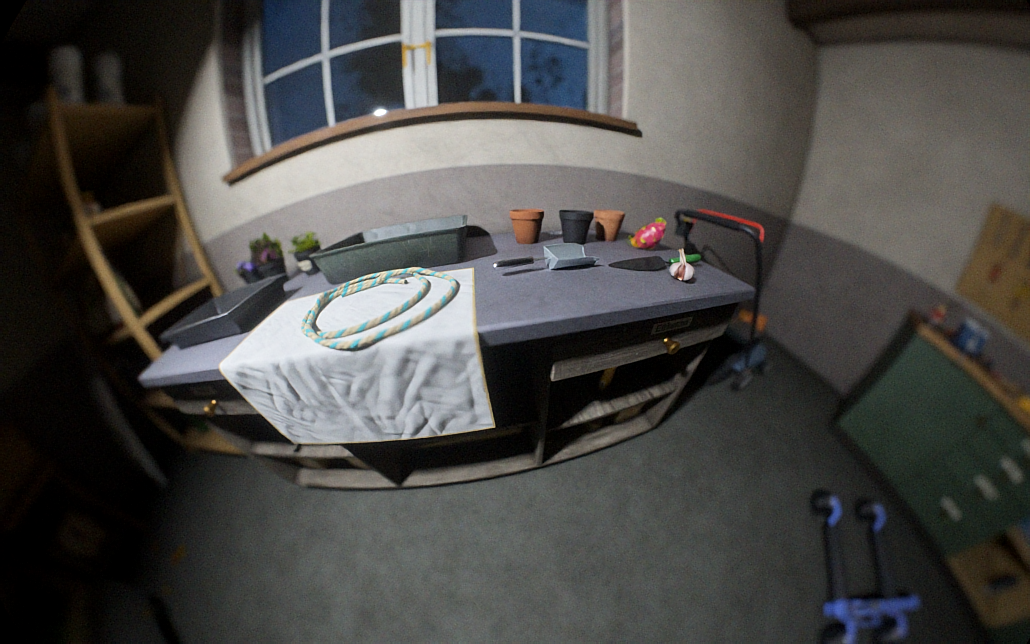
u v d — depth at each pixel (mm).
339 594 322
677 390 696
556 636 312
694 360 613
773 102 555
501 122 573
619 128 642
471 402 347
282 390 241
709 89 546
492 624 346
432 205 678
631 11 349
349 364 250
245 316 274
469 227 755
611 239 694
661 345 444
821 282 949
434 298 349
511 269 456
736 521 501
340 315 311
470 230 763
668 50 447
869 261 545
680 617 290
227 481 468
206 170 276
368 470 670
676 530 547
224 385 226
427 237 438
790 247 1164
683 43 421
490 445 812
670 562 457
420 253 458
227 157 303
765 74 457
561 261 423
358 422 318
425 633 293
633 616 334
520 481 782
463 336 272
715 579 356
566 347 369
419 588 417
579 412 652
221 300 330
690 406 1023
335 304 348
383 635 254
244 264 420
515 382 672
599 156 698
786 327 1307
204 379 182
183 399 195
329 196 548
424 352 270
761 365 1112
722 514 544
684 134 675
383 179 581
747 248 1158
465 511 671
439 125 535
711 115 623
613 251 586
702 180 818
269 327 283
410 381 292
